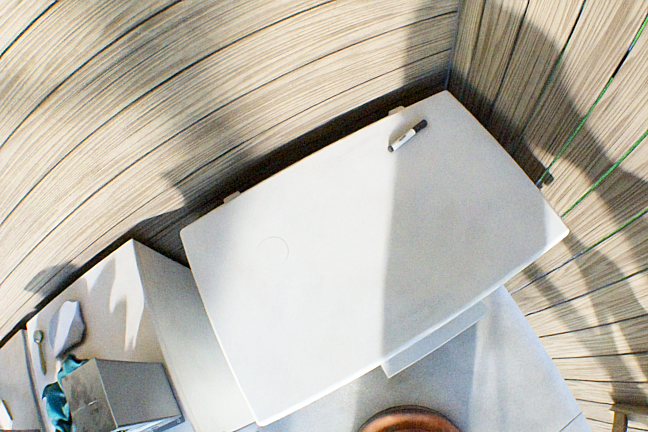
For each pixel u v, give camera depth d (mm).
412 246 708
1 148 362
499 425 1252
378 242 718
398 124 831
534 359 1342
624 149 524
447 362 1385
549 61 589
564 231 689
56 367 643
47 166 479
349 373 624
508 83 757
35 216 537
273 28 565
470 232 708
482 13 683
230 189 922
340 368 629
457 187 751
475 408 1295
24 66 297
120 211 722
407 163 785
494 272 671
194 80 568
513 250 684
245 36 554
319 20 601
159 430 579
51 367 643
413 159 788
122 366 501
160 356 646
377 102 939
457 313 652
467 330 1427
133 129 569
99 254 788
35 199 508
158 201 784
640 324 667
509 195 733
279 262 721
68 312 682
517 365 1343
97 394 411
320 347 647
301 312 677
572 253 861
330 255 717
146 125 583
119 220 744
